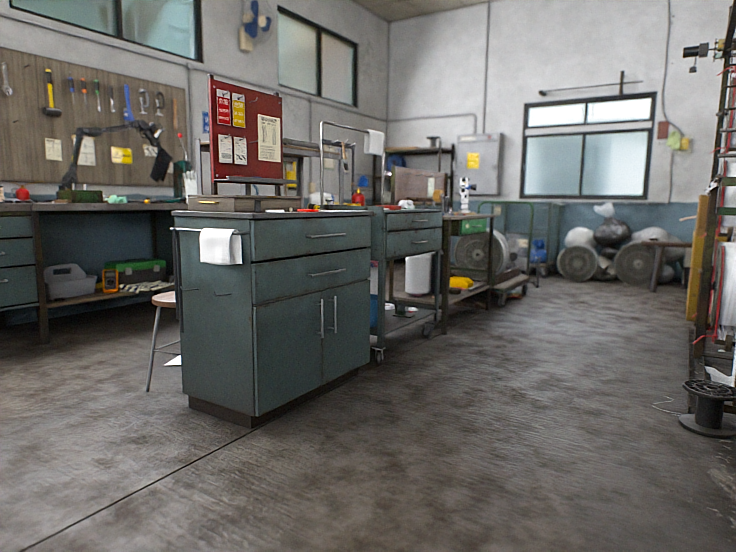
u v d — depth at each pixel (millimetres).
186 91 4525
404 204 3059
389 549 1294
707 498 1535
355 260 2373
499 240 4309
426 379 2530
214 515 1424
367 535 1347
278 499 1504
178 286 2065
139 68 4129
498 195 6728
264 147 2372
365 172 7122
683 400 2299
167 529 1362
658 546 1318
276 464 1702
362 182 6913
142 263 3861
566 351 3035
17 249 2893
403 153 7397
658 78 5597
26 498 1494
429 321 3268
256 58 5199
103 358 2799
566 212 6288
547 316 3962
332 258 2216
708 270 2749
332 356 2282
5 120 3334
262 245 1841
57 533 1347
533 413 2138
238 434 1916
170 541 1314
